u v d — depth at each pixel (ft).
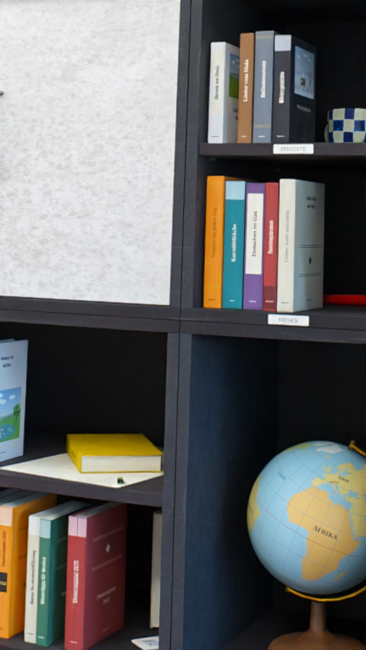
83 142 6.394
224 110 6.210
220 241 6.075
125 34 6.418
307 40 7.344
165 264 6.104
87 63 6.469
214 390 6.173
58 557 6.181
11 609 6.166
